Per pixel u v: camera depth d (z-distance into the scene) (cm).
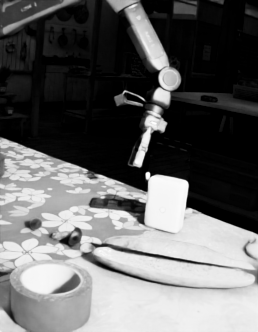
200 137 309.4
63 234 76.5
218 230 90.5
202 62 909.6
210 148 337.5
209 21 885.6
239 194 296.6
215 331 55.2
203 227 91.4
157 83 97.7
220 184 305.7
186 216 96.4
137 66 844.7
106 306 59.0
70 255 72.5
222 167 300.7
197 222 93.9
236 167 294.7
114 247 72.2
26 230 80.3
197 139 312.5
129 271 66.3
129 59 989.2
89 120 602.1
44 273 58.3
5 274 63.7
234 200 300.4
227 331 55.3
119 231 84.7
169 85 97.2
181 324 56.3
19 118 538.7
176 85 97.9
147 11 695.9
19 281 52.9
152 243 68.2
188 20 864.0
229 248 82.0
